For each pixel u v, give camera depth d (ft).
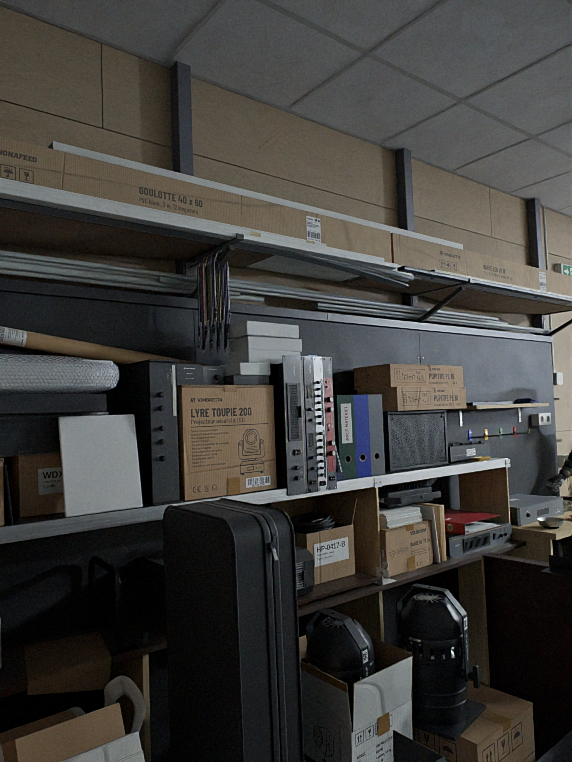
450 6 6.472
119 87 6.962
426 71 7.699
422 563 7.799
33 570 5.800
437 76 7.825
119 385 6.256
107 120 6.843
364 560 7.593
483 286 9.345
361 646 5.290
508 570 7.492
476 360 10.710
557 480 11.518
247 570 4.333
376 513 7.428
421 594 6.135
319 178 8.897
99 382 5.349
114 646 5.458
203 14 6.454
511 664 7.457
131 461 5.537
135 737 3.776
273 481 6.513
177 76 7.241
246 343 6.577
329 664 5.318
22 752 3.492
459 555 8.306
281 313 7.891
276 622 4.444
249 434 6.347
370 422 7.552
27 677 4.860
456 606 5.786
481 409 10.713
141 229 5.926
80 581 6.076
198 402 5.982
